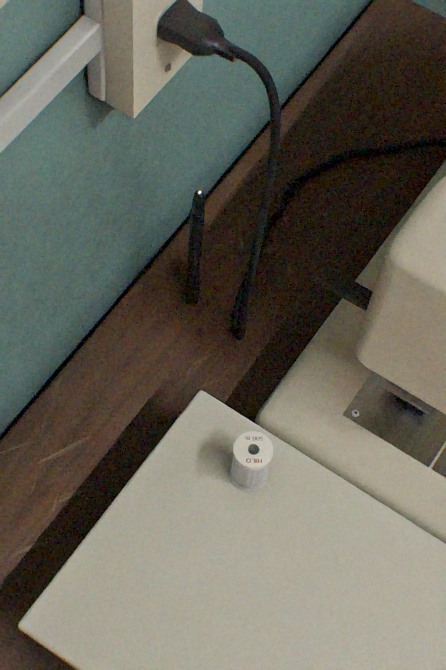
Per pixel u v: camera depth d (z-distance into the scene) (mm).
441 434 882
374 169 1075
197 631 804
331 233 1040
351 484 861
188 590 817
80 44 685
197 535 835
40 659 855
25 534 897
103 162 835
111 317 988
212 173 1050
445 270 699
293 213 1048
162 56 732
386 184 1068
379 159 1081
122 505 842
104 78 731
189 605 812
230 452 866
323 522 845
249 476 832
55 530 900
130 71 709
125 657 794
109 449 933
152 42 708
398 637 811
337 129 1094
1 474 918
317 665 799
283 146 1081
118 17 678
